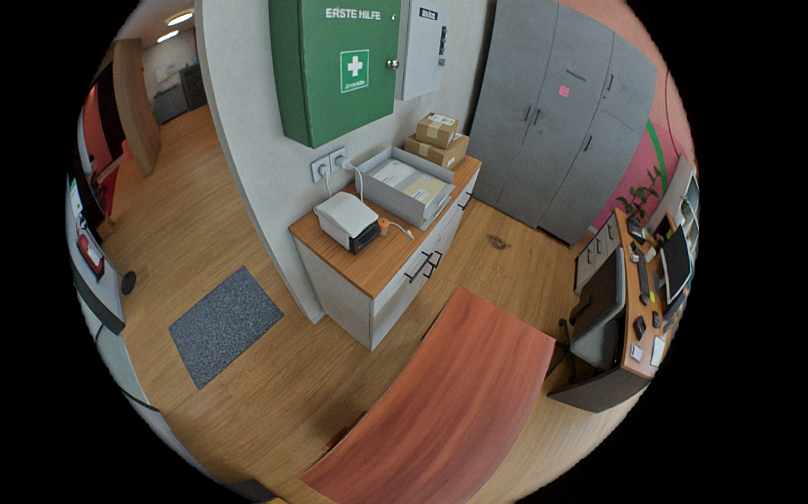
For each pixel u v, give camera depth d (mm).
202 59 361
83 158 918
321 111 523
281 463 658
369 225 714
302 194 811
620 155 1164
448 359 629
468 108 1995
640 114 862
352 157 955
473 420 471
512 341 659
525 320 1411
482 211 2272
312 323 1383
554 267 1758
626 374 441
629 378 419
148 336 987
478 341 670
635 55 622
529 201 1988
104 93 1641
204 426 676
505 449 370
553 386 997
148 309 1153
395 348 1299
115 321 805
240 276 1568
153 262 1493
